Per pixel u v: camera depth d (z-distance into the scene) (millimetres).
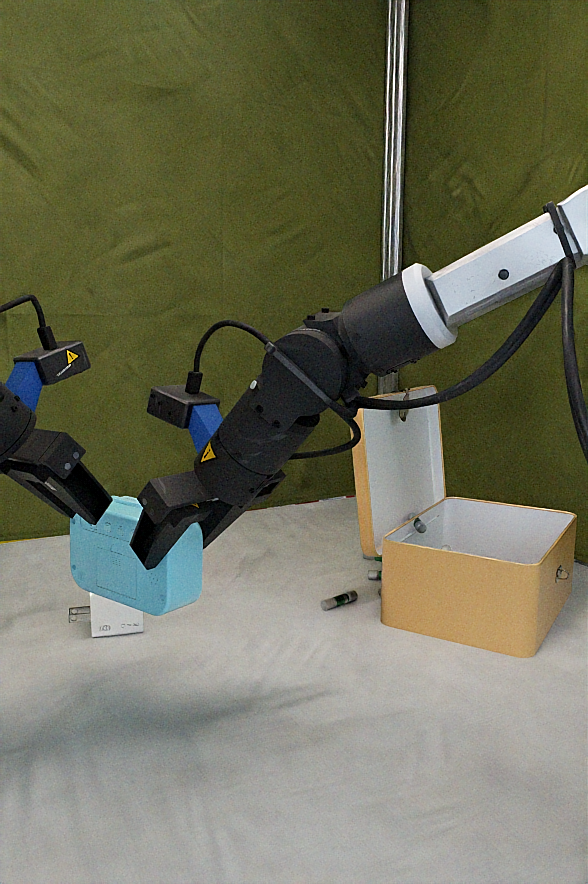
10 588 942
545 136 1056
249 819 508
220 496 544
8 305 529
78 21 1079
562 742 603
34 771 561
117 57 1109
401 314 451
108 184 1132
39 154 1077
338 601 881
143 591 606
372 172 1355
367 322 461
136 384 1199
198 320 1242
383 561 826
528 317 401
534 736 611
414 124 1321
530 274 421
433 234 1296
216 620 845
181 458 1262
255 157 1240
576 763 574
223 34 1183
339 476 1431
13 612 865
